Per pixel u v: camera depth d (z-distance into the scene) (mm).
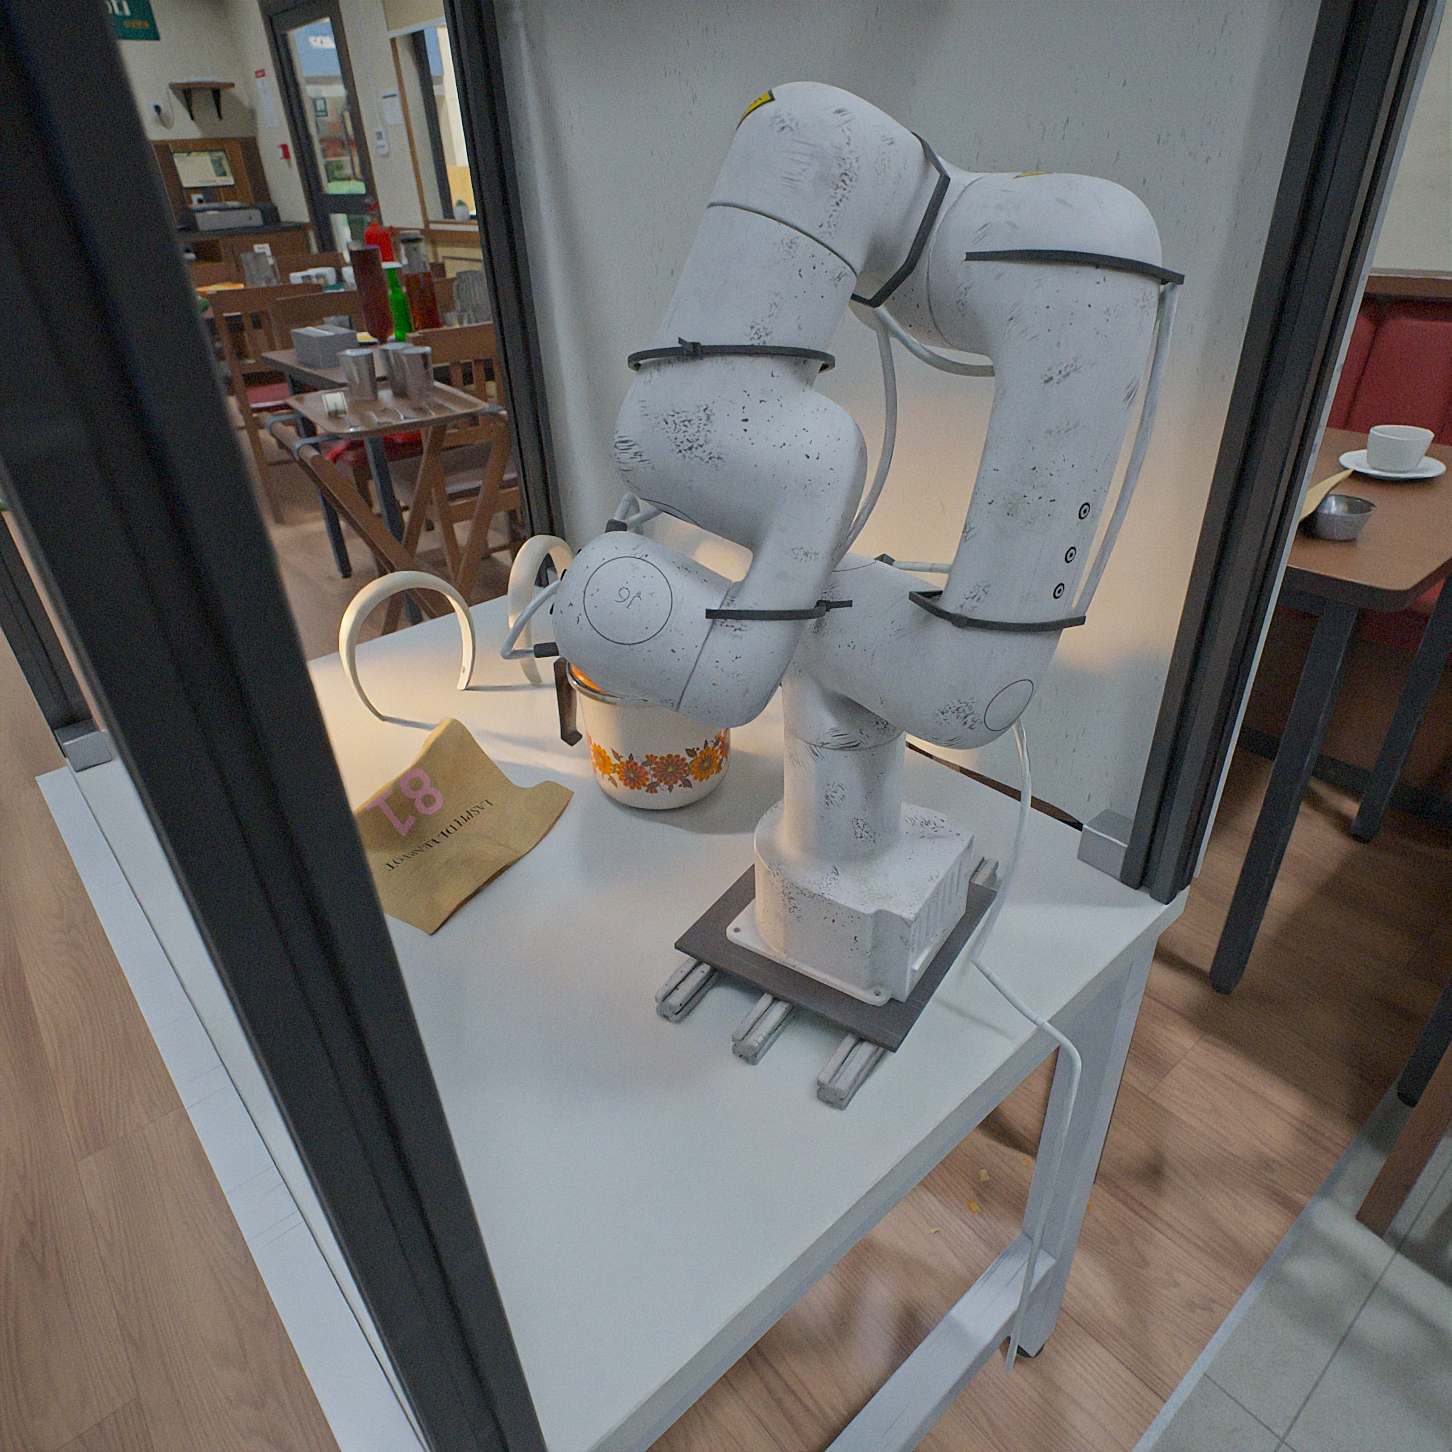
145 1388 1135
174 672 198
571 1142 590
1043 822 842
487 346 2467
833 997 646
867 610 524
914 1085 614
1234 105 555
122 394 182
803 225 419
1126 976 777
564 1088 624
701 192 898
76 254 170
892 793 621
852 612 530
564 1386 473
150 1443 1086
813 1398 1095
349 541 3679
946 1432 1060
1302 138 498
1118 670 753
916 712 497
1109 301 403
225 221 6273
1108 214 397
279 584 206
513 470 2776
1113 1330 1142
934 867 641
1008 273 414
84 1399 1128
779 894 649
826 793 610
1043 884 773
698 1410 1089
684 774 846
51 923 1857
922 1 674
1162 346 436
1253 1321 1144
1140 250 403
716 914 721
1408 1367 1094
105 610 186
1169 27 570
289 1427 1093
